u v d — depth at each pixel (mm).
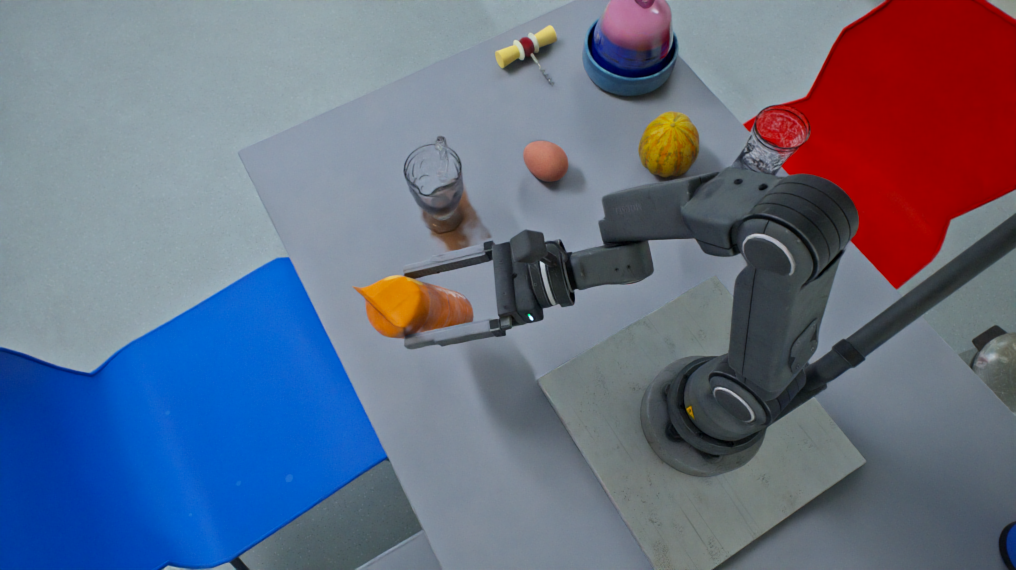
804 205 374
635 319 843
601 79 976
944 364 813
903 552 723
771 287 407
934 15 1031
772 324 436
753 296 430
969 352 1258
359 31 2039
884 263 1166
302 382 1098
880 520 737
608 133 969
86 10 2085
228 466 1044
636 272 558
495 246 609
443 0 2091
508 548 729
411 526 1421
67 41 2031
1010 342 1195
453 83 1014
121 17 2072
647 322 824
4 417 867
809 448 756
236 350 1121
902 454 767
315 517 1432
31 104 1928
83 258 1711
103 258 1710
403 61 1985
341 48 2010
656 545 714
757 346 472
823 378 646
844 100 1224
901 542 728
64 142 1869
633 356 805
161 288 1672
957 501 745
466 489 756
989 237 592
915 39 1072
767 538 730
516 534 735
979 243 596
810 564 719
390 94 1006
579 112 987
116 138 1874
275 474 1030
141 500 987
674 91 1001
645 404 745
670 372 749
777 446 757
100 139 1873
